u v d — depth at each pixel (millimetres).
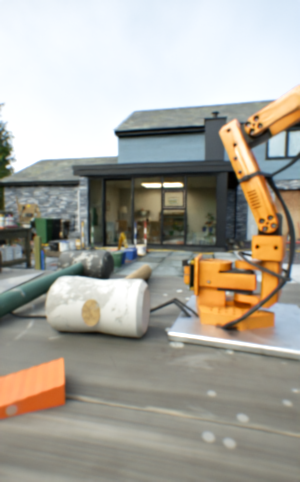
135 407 201
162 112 16257
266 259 314
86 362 262
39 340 308
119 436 173
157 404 203
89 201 9276
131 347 293
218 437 173
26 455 161
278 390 221
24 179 14045
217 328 321
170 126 13195
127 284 311
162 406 201
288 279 305
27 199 14076
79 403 204
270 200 321
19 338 313
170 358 270
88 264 576
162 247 8786
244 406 202
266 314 327
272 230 310
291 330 316
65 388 222
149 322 366
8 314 391
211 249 8469
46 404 198
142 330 303
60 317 306
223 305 353
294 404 205
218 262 352
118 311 293
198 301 363
